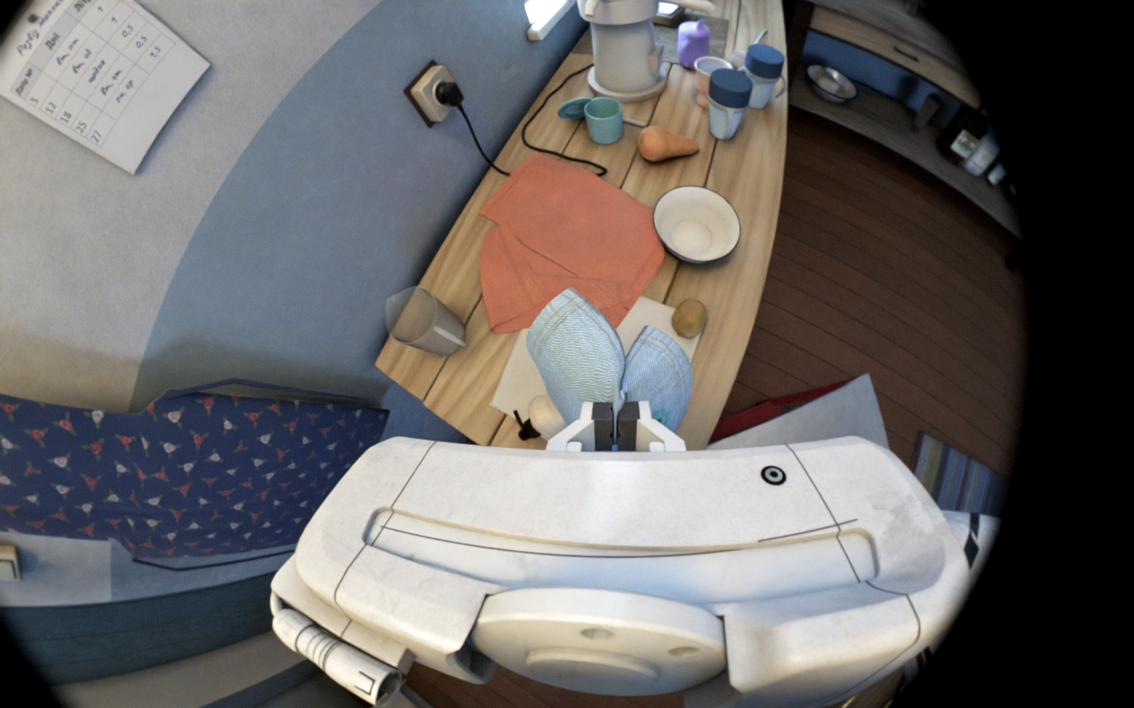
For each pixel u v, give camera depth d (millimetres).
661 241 449
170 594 533
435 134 532
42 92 87
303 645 58
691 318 385
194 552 357
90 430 206
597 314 193
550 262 538
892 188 744
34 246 139
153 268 268
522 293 535
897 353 661
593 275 500
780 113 418
